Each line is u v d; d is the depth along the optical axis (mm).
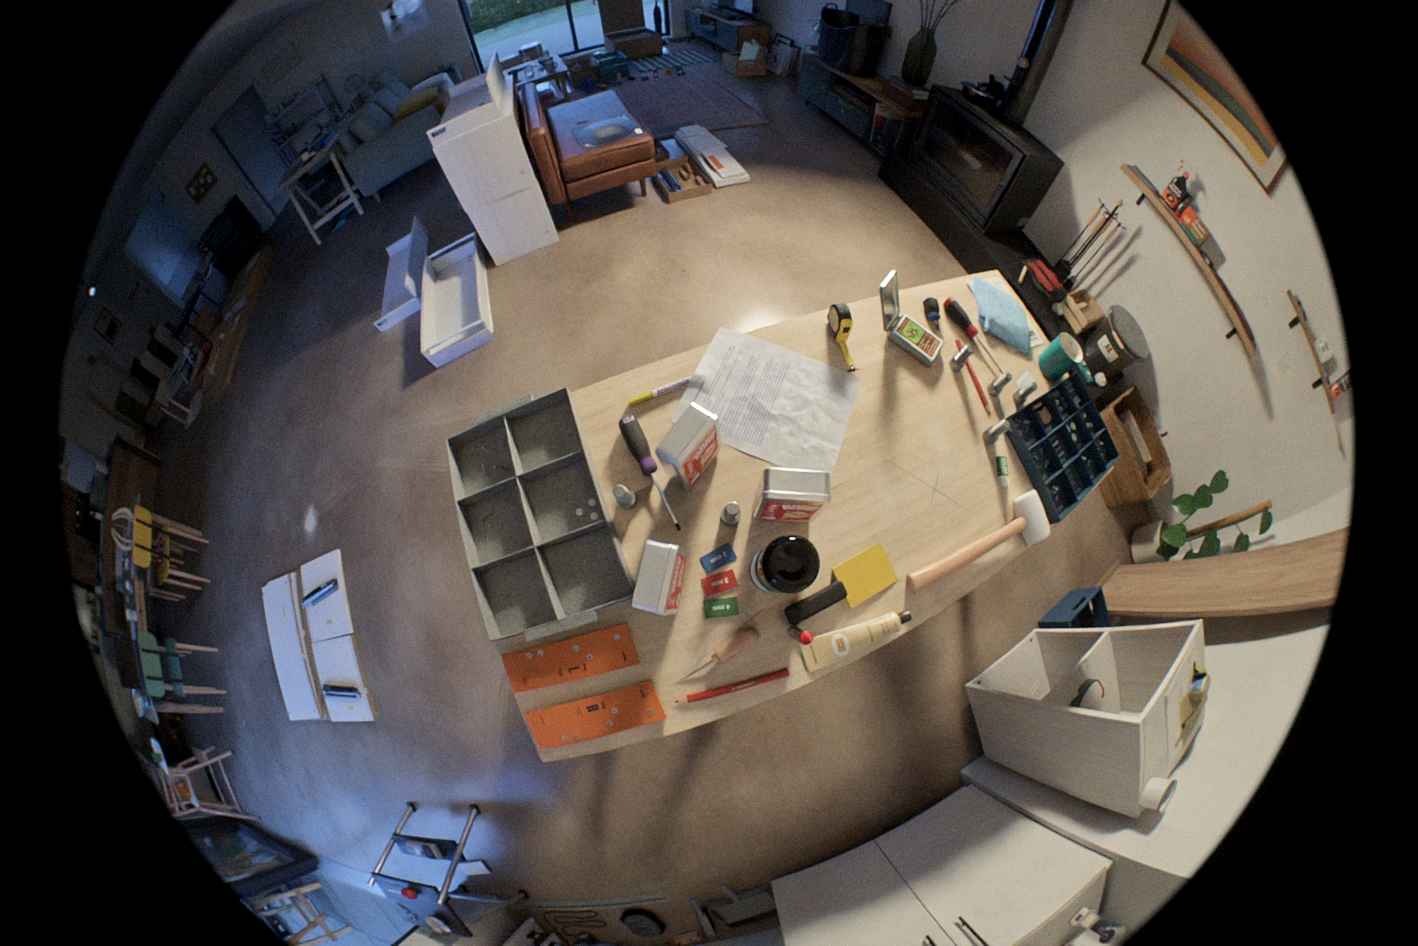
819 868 832
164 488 1417
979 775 918
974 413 680
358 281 1945
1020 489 625
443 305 1758
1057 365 660
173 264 2041
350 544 1355
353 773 950
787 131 2310
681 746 1128
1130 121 625
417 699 1141
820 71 2044
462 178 1312
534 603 576
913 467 646
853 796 1027
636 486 643
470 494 637
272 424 1591
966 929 287
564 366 1624
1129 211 933
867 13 1588
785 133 2296
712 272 1785
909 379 705
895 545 602
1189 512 888
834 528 615
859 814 994
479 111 1078
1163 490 1198
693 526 621
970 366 708
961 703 1125
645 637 563
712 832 995
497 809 993
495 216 1586
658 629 567
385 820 876
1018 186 1291
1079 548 1295
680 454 530
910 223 1949
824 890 702
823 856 929
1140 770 286
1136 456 1178
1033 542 556
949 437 664
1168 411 1097
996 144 1238
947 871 551
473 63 2765
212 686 896
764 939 715
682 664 548
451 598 1297
